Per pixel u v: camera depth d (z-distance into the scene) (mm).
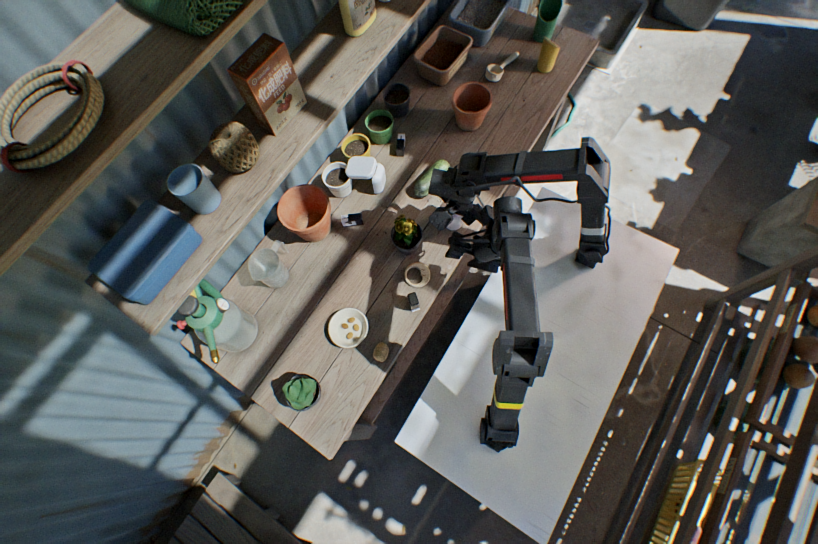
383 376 1144
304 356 1176
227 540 1654
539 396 1067
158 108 587
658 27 2487
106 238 864
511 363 742
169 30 624
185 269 843
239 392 1755
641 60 2414
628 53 2439
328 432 1100
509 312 729
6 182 551
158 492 1602
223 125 856
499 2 1510
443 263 1236
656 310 1916
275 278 1268
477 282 2039
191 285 832
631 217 2085
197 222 879
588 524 1652
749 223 1997
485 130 1386
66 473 1122
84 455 1138
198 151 957
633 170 2173
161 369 1251
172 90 591
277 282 1263
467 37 1425
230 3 616
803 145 2136
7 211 534
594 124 2292
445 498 1729
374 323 1191
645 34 2477
